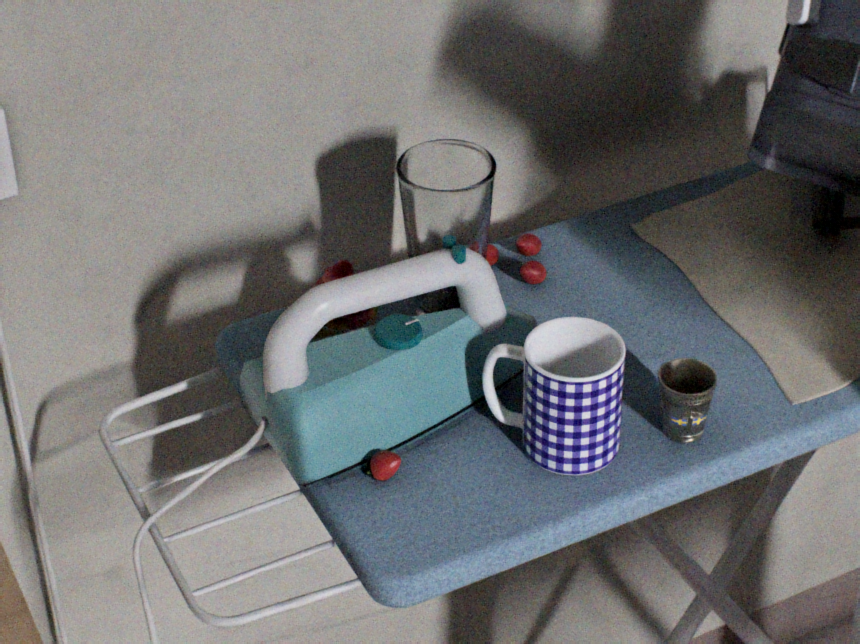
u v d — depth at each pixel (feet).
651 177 6.009
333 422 4.447
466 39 5.335
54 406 5.322
